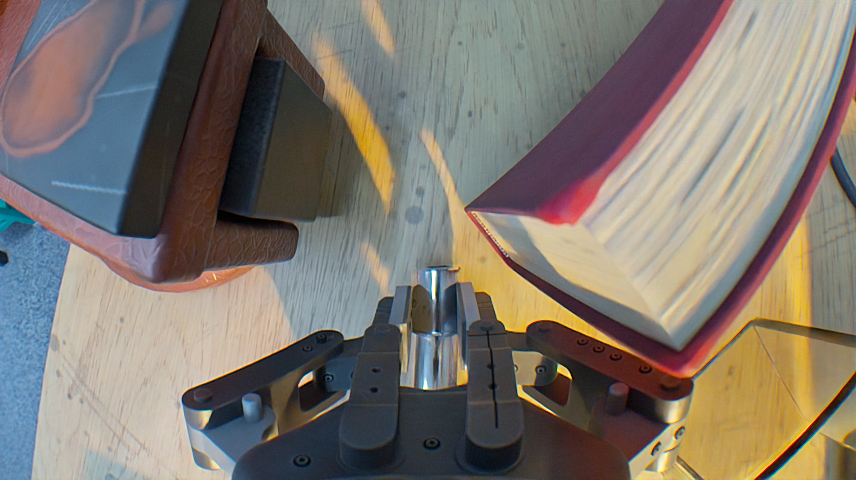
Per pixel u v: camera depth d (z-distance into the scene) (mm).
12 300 1062
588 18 192
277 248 133
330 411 66
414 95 206
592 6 195
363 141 202
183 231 82
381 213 178
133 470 117
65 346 173
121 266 77
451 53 212
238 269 167
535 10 207
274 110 115
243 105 118
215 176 96
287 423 75
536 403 101
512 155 171
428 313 127
